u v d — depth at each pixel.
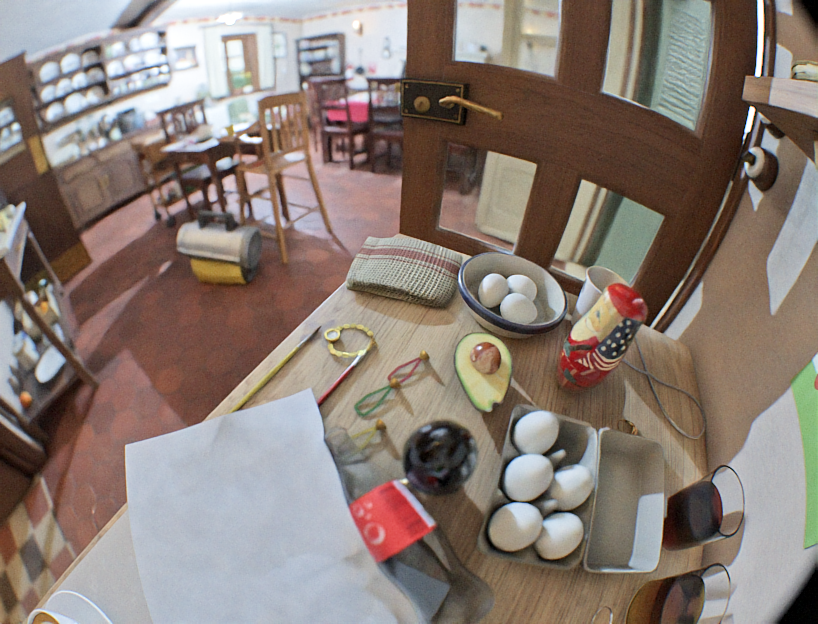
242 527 0.200
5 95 0.608
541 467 0.190
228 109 3.750
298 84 4.981
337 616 0.144
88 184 2.284
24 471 0.551
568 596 0.130
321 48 4.445
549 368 0.332
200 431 0.270
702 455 0.187
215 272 1.555
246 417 0.289
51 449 0.733
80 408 0.938
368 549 0.171
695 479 0.169
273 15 3.622
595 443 0.219
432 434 0.193
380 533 0.169
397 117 2.578
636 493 0.188
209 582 0.152
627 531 0.160
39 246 1.397
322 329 0.390
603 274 0.351
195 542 0.180
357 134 2.928
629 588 0.111
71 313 1.436
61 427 0.834
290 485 0.236
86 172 2.210
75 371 0.922
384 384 0.327
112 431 0.894
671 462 0.200
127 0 1.245
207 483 0.228
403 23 3.514
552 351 0.352
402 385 0.326
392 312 0.413
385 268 0.456
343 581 0.169
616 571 0.117
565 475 0.190
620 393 0.290
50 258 1.521
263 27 3.543
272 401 0.308
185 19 2.493
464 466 0.181
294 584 0.164
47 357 0.930
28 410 0.712
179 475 0.229
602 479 0.212
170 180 3.466
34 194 1.219
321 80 2.472
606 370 0.238
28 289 1.370
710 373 0.248
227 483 0.231
